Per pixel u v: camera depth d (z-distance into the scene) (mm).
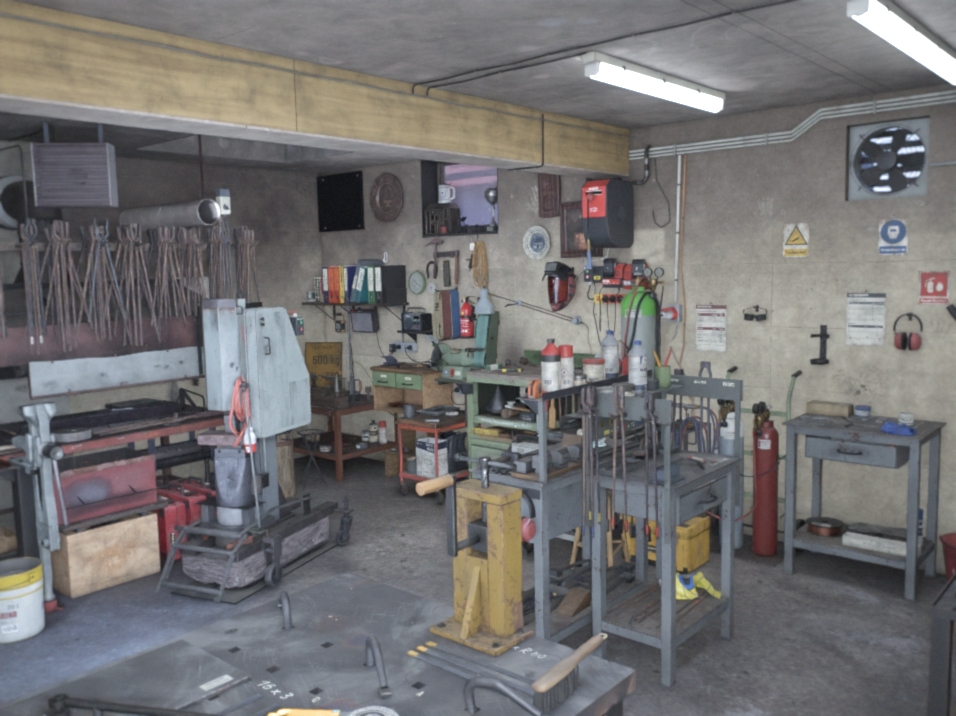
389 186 7120
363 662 1964
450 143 4257
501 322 6455
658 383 3800
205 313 4476
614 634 3916
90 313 4549
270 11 2850
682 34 3263
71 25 2821
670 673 3401
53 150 4759
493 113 4499
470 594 2066
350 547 5221
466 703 1734
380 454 7542
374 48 3364
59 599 4495
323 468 7300
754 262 5088
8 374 5477
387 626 2157
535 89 4229
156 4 2748
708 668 3570
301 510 6046
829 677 3470
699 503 3509
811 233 4848
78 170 4869
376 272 6911
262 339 4522
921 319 4510
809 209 4843
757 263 5077
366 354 7535
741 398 3755
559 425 5606
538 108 4751
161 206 5637
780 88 4347
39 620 4078
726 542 3792
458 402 6840
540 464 3376
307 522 5010
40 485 4266
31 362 4550
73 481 4581
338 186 7519
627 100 4575
